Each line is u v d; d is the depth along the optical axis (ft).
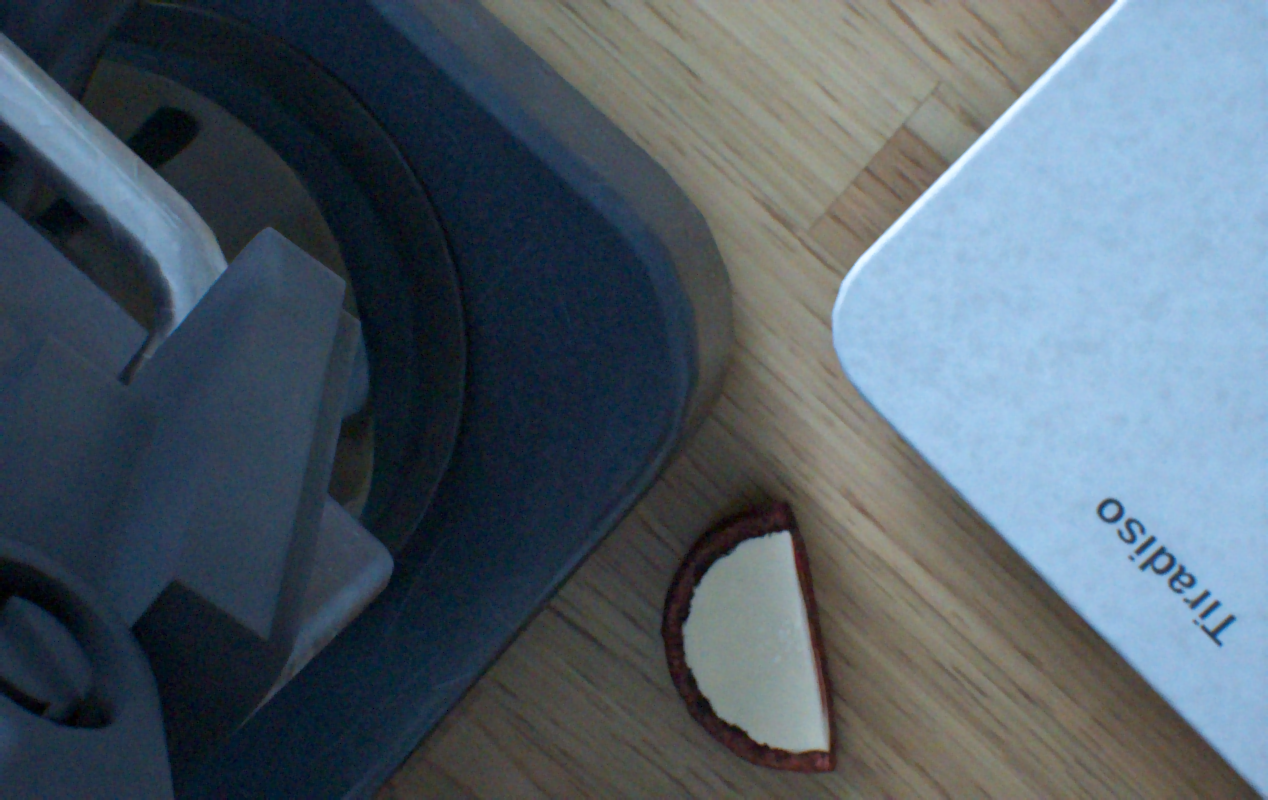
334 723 1.970
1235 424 1.850
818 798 2.055
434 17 1.849
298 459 0.465
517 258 1.849
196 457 0.453
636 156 1.907
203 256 1.170
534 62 1.911
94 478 0.472
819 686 1.997
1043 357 1.870
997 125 1.840
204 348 0.505
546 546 1.896
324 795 1.986
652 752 2.079
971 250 1.864
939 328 1.883
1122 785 1.995
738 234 1.962
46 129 1.166
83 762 0.383
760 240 1.960
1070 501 1.890
